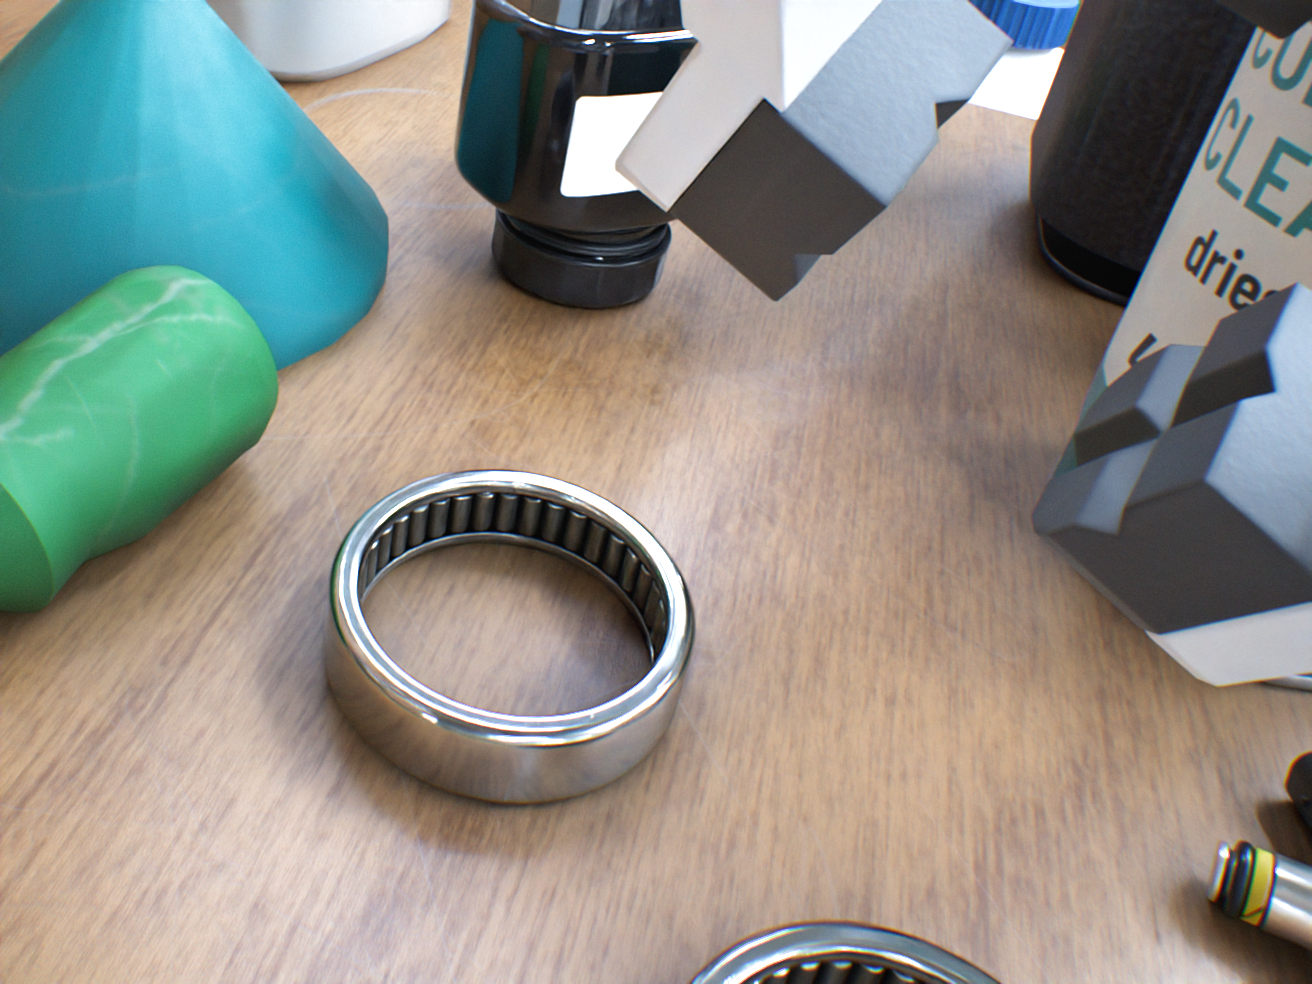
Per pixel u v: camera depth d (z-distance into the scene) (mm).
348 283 257
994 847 175
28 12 381
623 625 200
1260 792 190
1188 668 82
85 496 178
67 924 146
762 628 204
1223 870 168
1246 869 166
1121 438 85
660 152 80
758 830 171
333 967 147
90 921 147
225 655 183
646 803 172
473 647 192
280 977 145
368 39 374
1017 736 192
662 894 161
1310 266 185
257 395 202
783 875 166
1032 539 234
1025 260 336
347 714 175
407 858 160
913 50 77
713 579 212
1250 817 186
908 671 201
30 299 227
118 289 199
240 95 249
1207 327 200
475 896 157
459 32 422
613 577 206
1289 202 186
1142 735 196
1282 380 74
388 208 308
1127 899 170
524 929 154
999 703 198
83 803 160
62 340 188
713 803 174
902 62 76
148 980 142
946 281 319
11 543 170
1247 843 170
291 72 358
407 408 240
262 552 202
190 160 238
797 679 196
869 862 169
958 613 214
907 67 76
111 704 173
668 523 223
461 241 299
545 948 152
